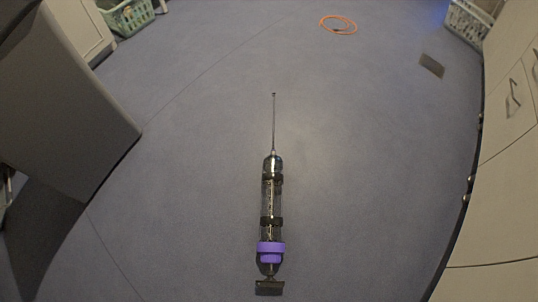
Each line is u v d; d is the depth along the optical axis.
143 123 0.744
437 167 0.641
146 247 0.562
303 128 0.711
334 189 0.626
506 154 0.367
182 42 0.942
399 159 0.658
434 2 1.252
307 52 0.869
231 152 0.682
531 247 0.165
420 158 0.657
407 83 0.799
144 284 0.514
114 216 0.599
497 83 0.538
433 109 0.744
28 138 0.314
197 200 0.622
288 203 0.613
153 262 0.544
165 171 0.662
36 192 0.630
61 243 0.545
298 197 0.620
